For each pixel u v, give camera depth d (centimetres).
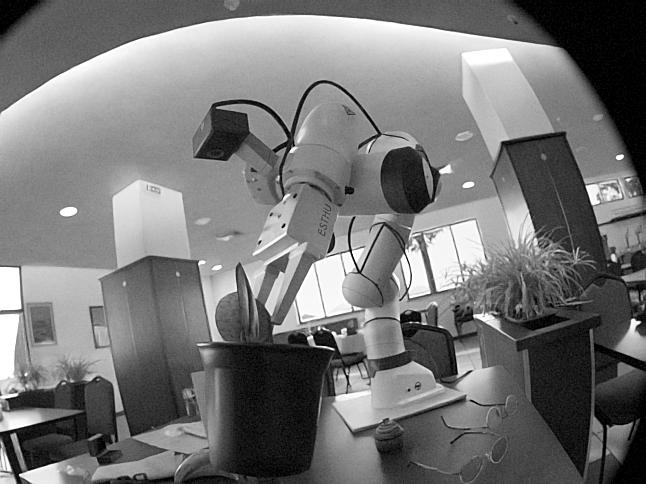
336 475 58.1
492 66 178.2
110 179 309.1
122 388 340.6
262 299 40.0
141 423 329.9
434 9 125.9
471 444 52.8
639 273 168.1
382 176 44.4
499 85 178.6
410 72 221.2
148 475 67.8
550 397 76.5
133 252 330.0
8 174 223.8
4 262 415.9
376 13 135.5
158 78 189.2
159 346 313.0
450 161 422.1
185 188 381.8
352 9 132.8
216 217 505.3
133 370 331.0
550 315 91.3
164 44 157.8
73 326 538.6
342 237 788.2
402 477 50.0
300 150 41.0
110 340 346.0
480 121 234.2
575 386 72.2
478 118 236.1
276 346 25.4
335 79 229.1
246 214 521.3
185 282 358.2
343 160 41.2
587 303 109.4
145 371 322.9
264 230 42.2
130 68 169.6
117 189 335.1
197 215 478.6
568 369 73.9
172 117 240.9
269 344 25.3
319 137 41.7
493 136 215.8
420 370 92.7
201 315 370.6
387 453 62.2
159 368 314.0
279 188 43.8
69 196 311.7
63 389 258.2
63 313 524.2
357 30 171.2
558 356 75.8
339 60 204.9
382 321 95.4
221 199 441.1
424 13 131.1
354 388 483.9
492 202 632.5
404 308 730.5
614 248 462.2
